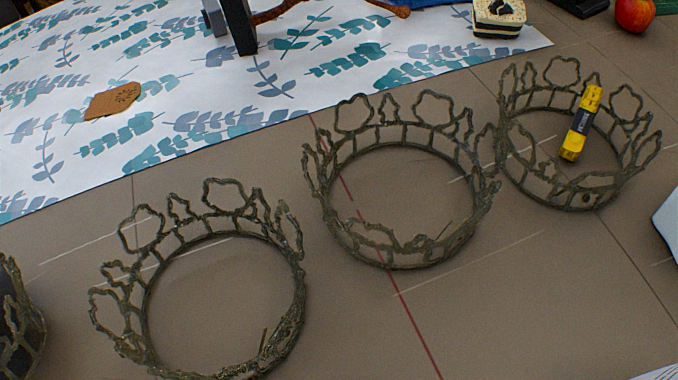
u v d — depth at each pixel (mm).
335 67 565
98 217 444
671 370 184
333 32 619
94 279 396
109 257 411
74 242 425
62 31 740
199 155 487
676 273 347
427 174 444
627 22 574
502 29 562
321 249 400
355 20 636
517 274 368
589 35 590
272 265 394
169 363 341
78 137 528
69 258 413
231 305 372
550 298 350
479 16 553
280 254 400
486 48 572
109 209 449
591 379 302
